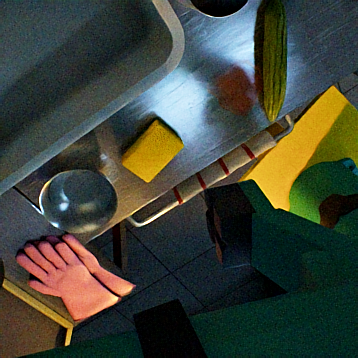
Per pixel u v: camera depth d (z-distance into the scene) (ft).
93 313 2.410
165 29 1.249
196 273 6.409
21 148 1.470
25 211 1.963
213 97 1.839
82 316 2.404
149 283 6.301
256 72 1.816
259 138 2.121
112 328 6.718
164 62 1.216
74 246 2.121
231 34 1.693
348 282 0.181
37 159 1.302
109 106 1.254
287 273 0.274
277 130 2.945
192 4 1.197
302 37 1.769
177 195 2.196
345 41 1.825
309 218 2.295
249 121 1.953
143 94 1.757
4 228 1.991
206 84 1.795
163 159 1.848
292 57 1.813
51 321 2.352
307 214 2.309
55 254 2.092
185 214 5.665
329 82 1.928
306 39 1.779
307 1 1.684
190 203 5.573
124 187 2.010
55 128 1.397
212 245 6.132
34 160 1.302
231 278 6.666
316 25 1.752
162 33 1.325
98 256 2.287
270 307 0.171
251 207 0.286
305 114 2.161
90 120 1.267
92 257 2.217
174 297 6.621
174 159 1.982
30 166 1.311
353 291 0.174
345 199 2.074
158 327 0.164
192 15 1.615
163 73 1.232
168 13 1.137
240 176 5.497
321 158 2.359
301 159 2.330
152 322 0.168
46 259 2.108
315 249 0.240
